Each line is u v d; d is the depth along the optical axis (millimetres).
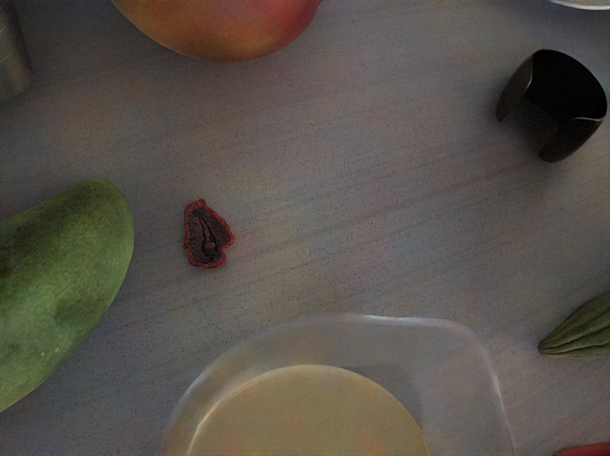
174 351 239
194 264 250
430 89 328
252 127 294
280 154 290
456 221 292
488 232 293
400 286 271
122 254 224
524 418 253
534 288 284
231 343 245
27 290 186
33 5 307
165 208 266
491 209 300
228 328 248
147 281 250
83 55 296
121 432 220
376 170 296
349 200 286
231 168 282
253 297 256
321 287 264
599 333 250
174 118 288
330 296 263
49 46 295
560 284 288
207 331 246
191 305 249
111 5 315
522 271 287
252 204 275
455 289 276
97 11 312
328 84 315
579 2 372
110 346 235
